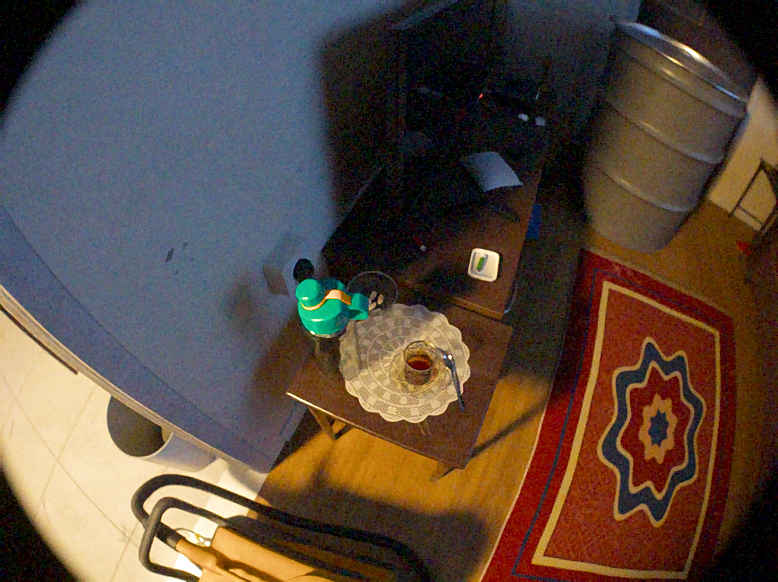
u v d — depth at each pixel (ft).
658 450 3.153
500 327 2.440
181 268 1.477
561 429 3.396
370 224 2.889
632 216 4.364
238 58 1.274
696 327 4.005
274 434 3.050
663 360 3.765
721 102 2.561
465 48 2.530
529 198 3.096
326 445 3.363
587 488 3.023
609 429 3.354
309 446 3.351
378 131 2.925
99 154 0.884
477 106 3.986
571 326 4.058
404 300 2.553
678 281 4.462
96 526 2.559
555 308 4.215
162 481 2.347
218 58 1.176
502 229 2.880
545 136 3.692
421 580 2.576
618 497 2.924
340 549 2.795
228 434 2.288
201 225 1.510
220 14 1.054
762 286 3.787
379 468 3.248
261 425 2.749
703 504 2.673
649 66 2.888
